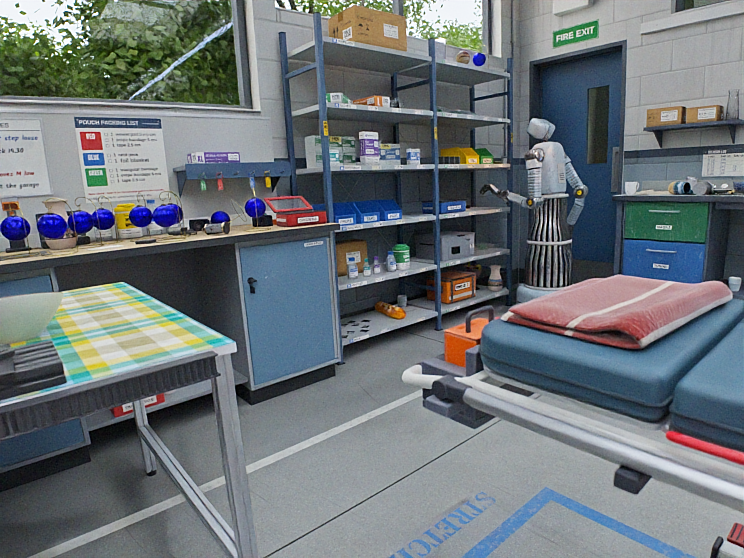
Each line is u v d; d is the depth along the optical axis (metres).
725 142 3.163
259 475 1.738
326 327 2.490
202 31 7.499
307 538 1.406
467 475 1.679
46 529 1.461
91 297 1.404
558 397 0.693
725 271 3.309
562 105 4.182
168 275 2.461
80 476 1.756
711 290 0.814
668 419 0.602
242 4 2.636
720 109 3.052
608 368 0.620
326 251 2.424
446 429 2.005
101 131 2.153
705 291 0.802
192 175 2.269
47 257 1.625
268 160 2.740
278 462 1.818
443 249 3.342
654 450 0.565
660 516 1.399
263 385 2.287
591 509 1.457
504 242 4.465
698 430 0.542
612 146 3.914
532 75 4.185
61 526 1.476
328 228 2.358
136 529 1.462
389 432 2.005
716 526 1.333
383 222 2.870
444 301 3.496
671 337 0.699
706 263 2.944
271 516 1.510
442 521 1.451
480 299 3.621
